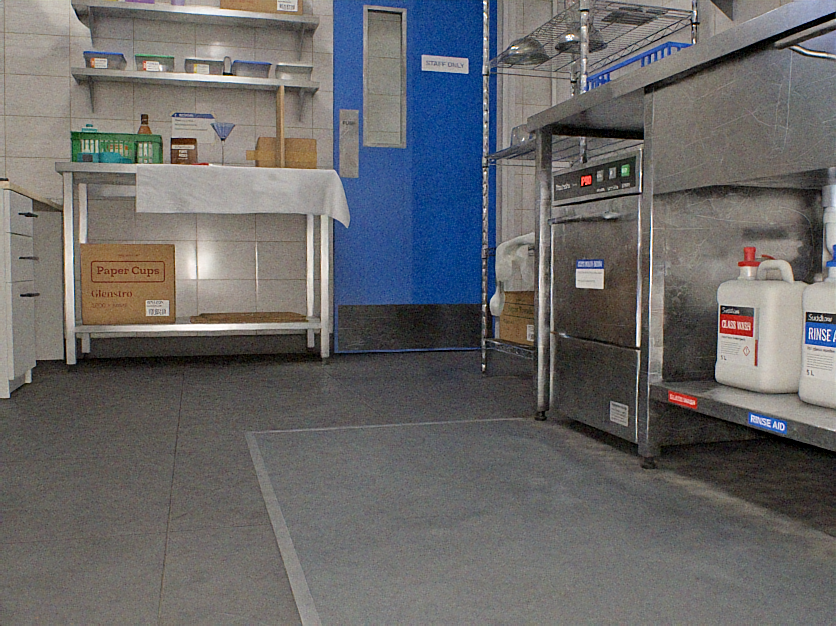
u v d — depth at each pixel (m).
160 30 3.924
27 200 2.968
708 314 1.901
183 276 4.027
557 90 4.543
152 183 3.395
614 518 1.431
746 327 1.652
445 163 4.229
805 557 1.227
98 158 3.379
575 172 2.135
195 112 3.996
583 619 1.015
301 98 4.037
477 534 1.345
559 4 4.515
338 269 4.102
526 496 1.571
